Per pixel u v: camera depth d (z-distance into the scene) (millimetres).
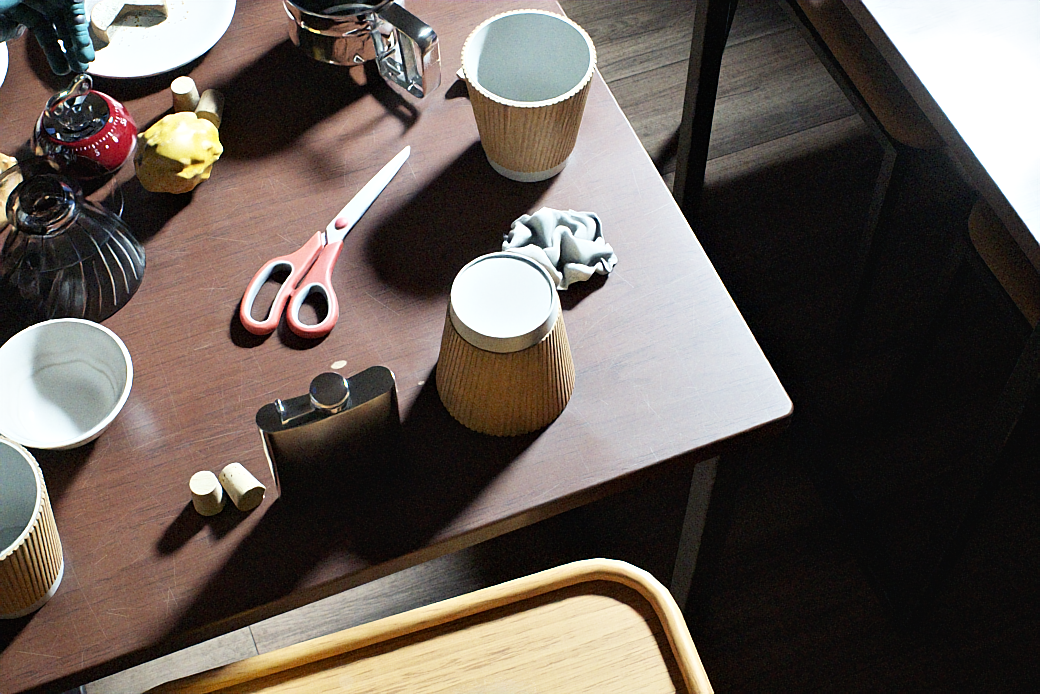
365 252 1215
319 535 1083
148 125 1288
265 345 1169
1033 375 1331
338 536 1083
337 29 1241
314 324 1179
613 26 2372
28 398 1128
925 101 1312
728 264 2128
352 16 1227
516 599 1073
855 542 1867
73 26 1117
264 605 1056
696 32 1810
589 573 1079
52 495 1101
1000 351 2050
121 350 1109
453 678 1049
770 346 2055
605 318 1181
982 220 1598
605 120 1287
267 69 1321
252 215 1236
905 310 2086
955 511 1570
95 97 1249
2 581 981
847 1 1385
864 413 1999
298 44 1282
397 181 1253
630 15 2384
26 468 1007
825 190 2197
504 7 1359
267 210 1238
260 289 1197
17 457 1004
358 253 1215
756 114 2274
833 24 1750
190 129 1208
